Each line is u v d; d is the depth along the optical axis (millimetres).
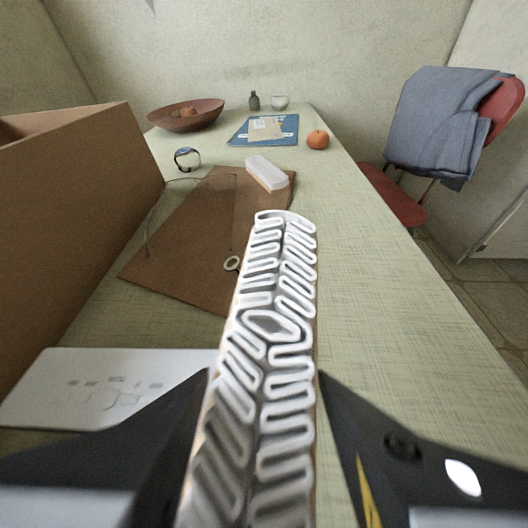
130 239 312
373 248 248
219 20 858
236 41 898
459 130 513
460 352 161
